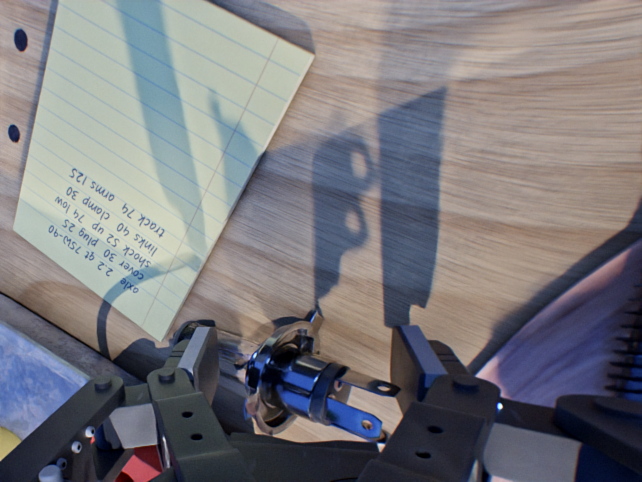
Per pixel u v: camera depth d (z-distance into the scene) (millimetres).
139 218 196
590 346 136
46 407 284
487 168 133
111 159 193
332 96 146
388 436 146
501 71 126
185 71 163
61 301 248
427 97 134
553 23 122
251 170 164
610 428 96
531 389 145
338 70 142
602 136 124
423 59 132
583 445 100
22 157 225
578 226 130
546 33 123
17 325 238
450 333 152
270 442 104
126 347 234
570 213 129
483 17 125
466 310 147
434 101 133
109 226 206
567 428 102
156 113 175
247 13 150
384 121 141
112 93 182
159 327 212
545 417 107
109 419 134
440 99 133
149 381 134
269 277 179
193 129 169
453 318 150
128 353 235
